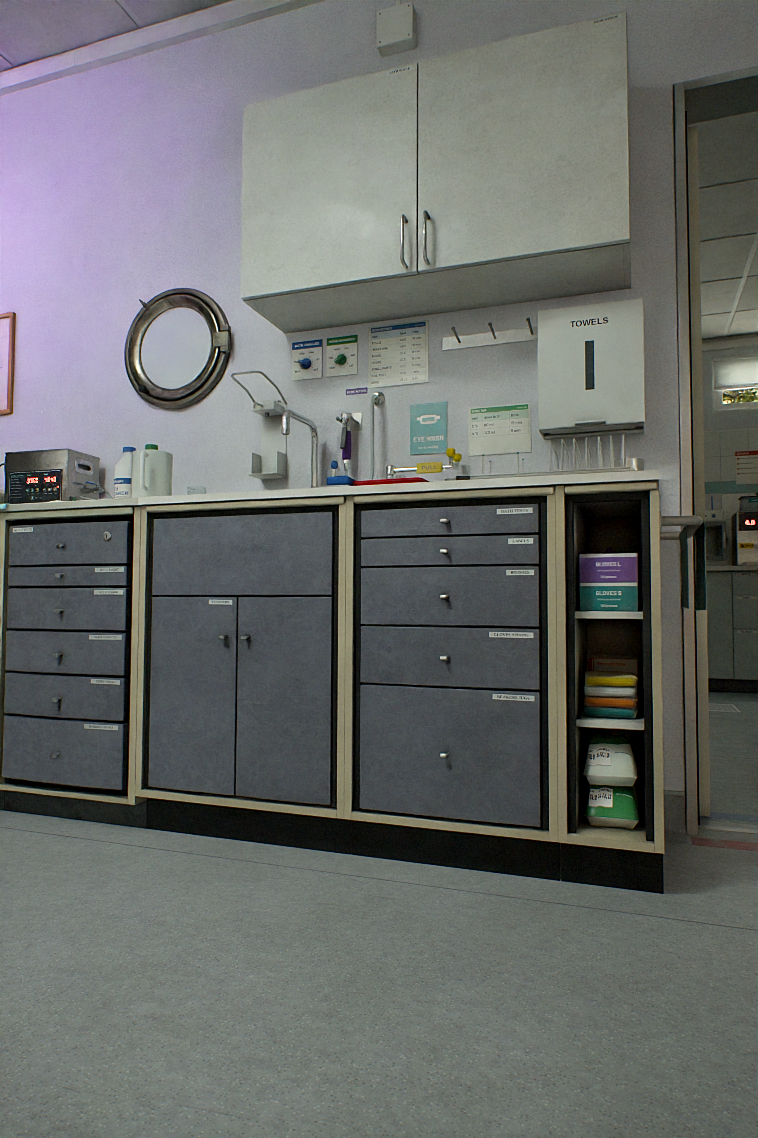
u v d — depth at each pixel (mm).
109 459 2682
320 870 1691
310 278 2108
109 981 1188
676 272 2082
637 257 2099
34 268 2847
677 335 2079
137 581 1988
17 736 2089
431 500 1732
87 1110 884
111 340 2706
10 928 1379
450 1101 904
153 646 1965
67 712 2030
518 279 2045
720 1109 891
